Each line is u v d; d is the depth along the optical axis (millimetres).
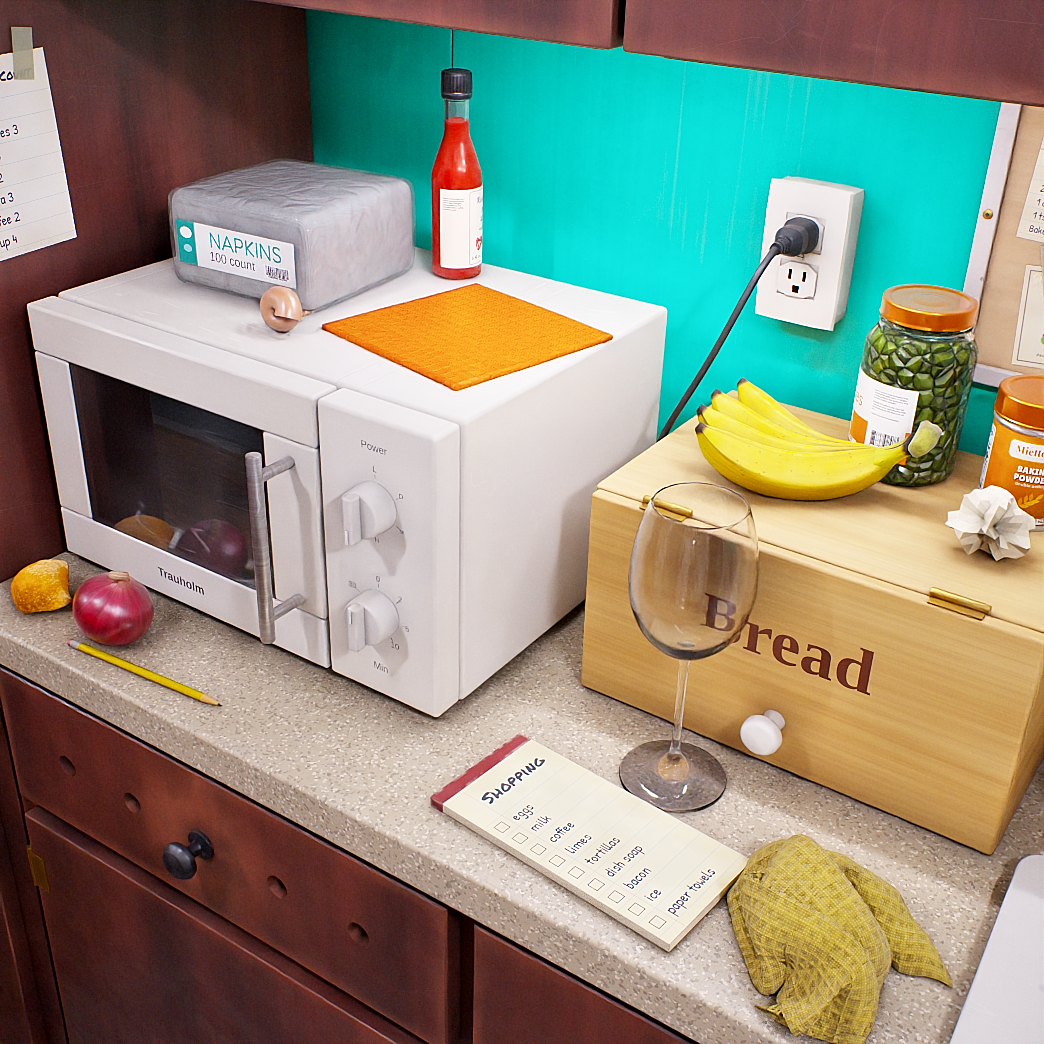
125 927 1237
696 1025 813
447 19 819
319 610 1043
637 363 1120
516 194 1255
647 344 1125
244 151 1298
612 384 1092
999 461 945
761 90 1077
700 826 936
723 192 1131
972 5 645
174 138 1220
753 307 1158
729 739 1007
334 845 989
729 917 860
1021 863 888
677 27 735
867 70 685
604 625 1034
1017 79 646
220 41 1233
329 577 1020
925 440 931
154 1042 1298
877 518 964
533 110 1208
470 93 1118
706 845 906
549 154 1217
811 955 785
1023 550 898
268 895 1066
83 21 1105
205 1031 1226
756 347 1172
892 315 966
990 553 916
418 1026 1014
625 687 1048
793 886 809
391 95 1294
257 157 1315
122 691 1059
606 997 870
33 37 1071
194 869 1068
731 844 921
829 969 778
